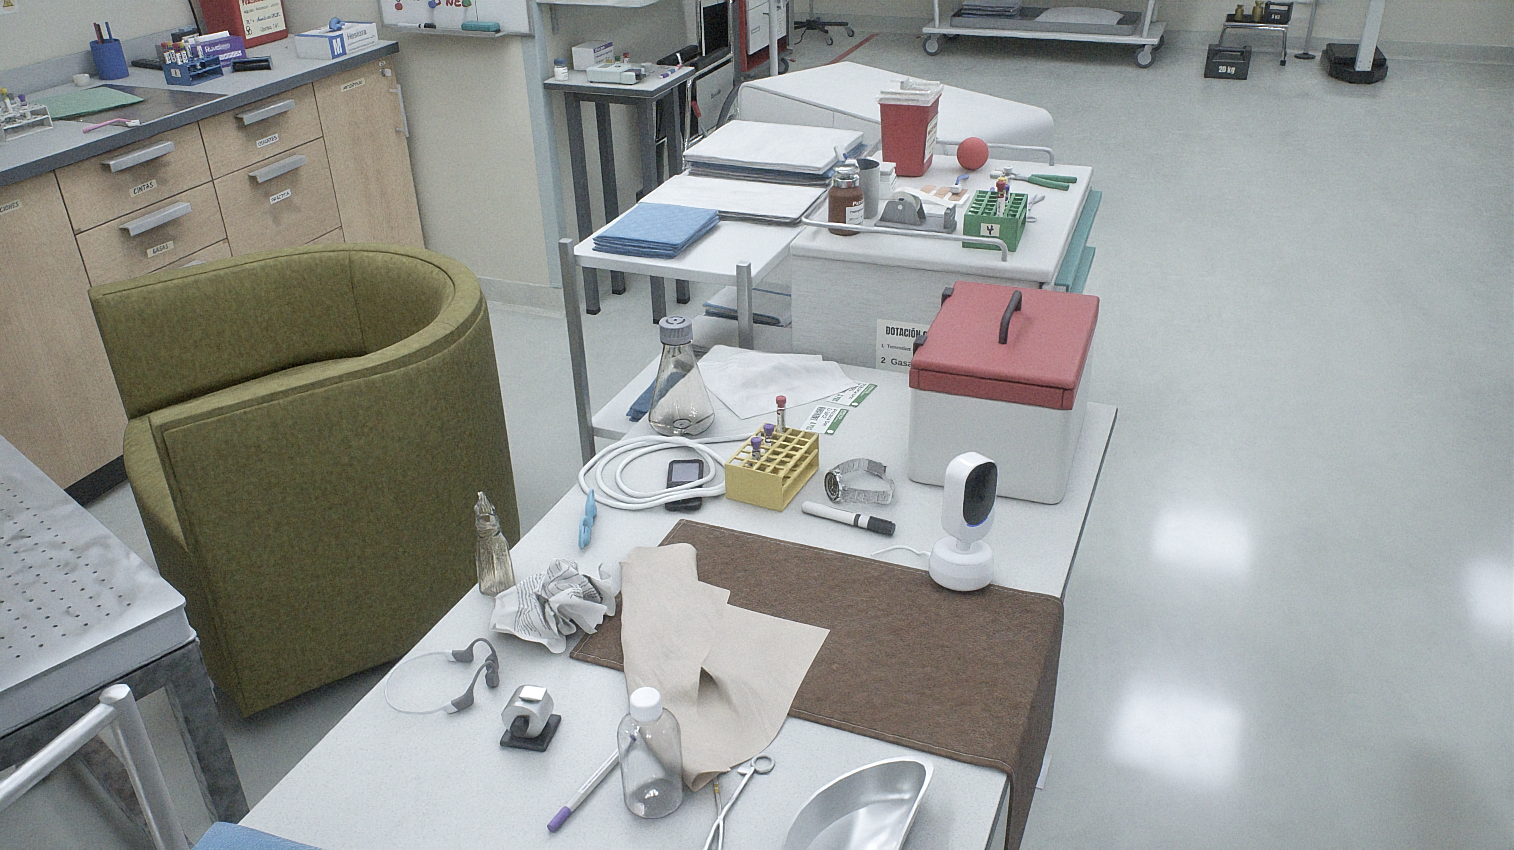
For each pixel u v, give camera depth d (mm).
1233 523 2907
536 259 4048
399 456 2267
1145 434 3294
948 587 1458
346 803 1203
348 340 2782
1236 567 2751
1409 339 3771
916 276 1972
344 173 3723
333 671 2372
